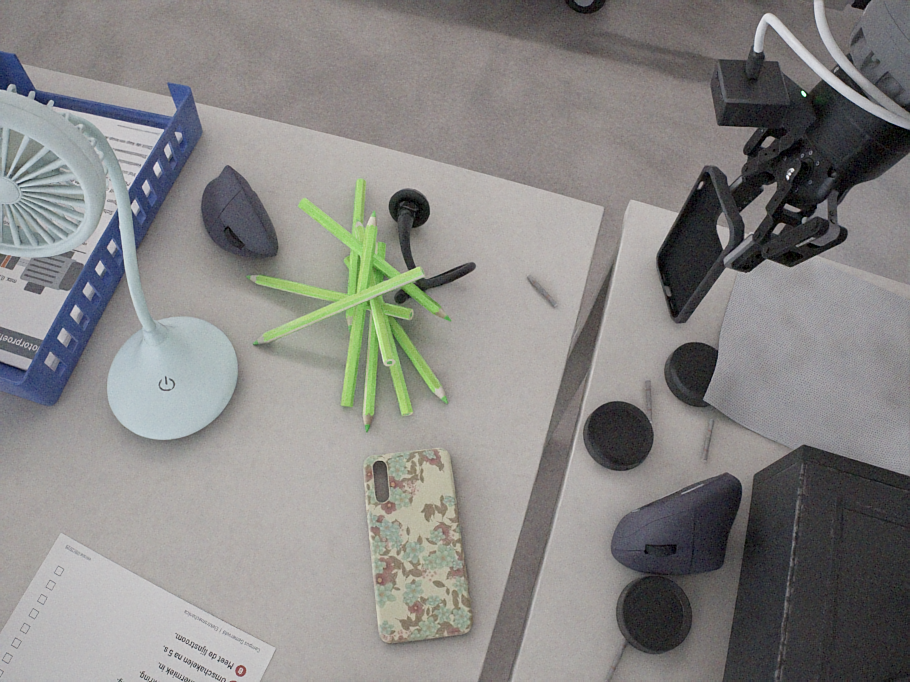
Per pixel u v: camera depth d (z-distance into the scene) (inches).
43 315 24.60
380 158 28.45
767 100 15.86
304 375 24.23
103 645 20.13
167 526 21.82
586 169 65.91
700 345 24.67
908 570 18.12
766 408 24.10
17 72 28.36
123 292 25.46
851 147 16.06
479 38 73.44
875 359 25.08
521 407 23.95
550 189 64.71
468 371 24.47
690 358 24.48
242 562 21.44
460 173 28.21
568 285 26.08
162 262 26.06
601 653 20.55
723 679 19.94
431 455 22.72
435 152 66.23
